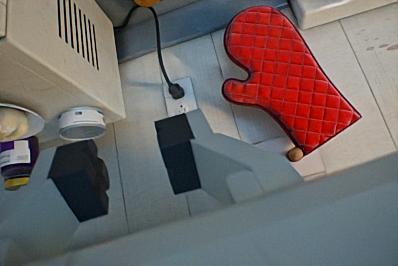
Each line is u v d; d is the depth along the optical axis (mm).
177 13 695
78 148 77
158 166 625
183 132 75
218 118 622
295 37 502
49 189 67
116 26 710
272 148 558
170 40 678
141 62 706
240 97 511
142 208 609
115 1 631
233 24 530
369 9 591
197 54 675
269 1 644
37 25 365
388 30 585
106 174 88
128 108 680
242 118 610
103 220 622
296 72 492
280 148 555
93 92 480
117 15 675
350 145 545
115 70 612
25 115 447
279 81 496
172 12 699
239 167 61
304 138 475
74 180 70
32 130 510
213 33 680
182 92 634
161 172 620
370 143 538
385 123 542
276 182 53
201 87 651
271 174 55
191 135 73
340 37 605
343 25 611
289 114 485
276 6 637
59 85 419
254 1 654
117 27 709
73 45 451
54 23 410
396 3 596
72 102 479
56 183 69
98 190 77
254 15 523
